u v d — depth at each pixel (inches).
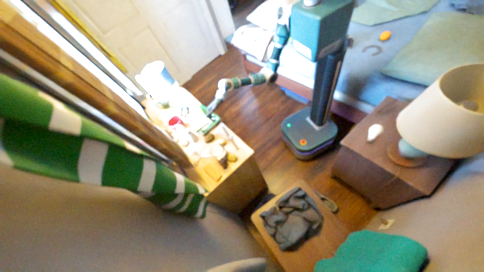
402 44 45.36
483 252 14.02
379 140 34.40
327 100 44.86
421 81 36.27
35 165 7.45
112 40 76.31
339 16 25.16
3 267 6.53
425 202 29.07
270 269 40.52
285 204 38.12
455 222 19.39
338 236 33.62
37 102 7.87
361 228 47.05
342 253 27.72
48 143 8.39
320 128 55.40
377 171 34.57
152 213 17.39
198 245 20.36
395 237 19.97
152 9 79.81
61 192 10.82
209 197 37.40
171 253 15.23
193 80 109.25
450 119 18.97
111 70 48.98
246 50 71.01
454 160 29.17
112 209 13.31
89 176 9.56
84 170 9.49
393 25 49.89
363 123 37.17
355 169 40.22
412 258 17.41
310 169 59.22
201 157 40.54
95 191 13.23
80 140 9.38
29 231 8.01
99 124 22.45
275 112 76.50
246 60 81.30
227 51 115.08
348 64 47.21
